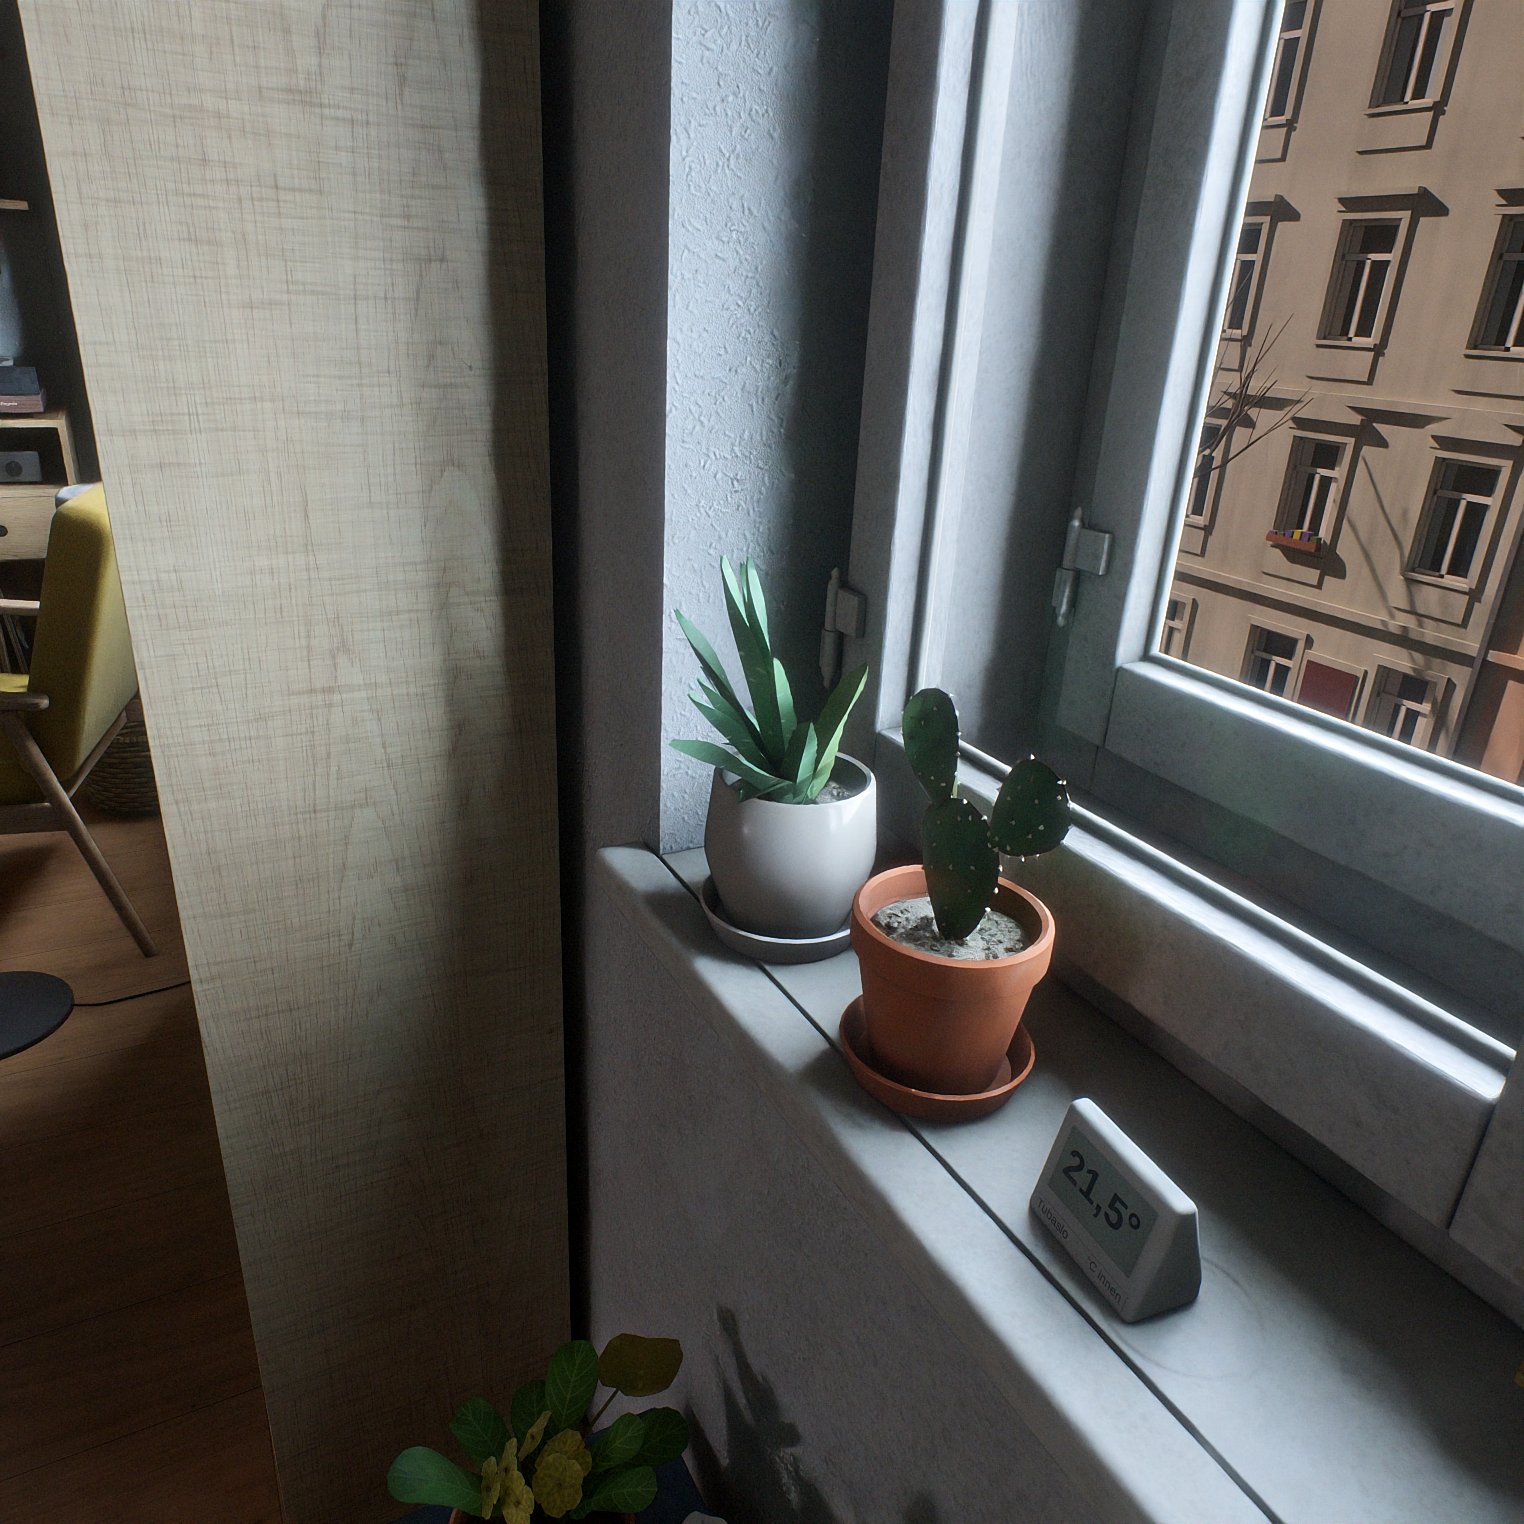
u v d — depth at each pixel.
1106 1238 0.461
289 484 0.747
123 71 0.629
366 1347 1.049
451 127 0.715
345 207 0.704
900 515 0.692
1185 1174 0.529
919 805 0.713
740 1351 0.805
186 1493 1.209
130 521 0.711
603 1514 0.745
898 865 0.805
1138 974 0.564
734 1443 0.844
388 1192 0.996
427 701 0.847
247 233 0.685
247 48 0.652
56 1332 1.382
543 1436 0.735
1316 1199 0.518
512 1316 1.123
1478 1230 0.425
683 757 0.783
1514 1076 0.405
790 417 0.726
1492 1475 0.397
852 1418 0.659
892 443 0.682
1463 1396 0.426
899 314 0.657
